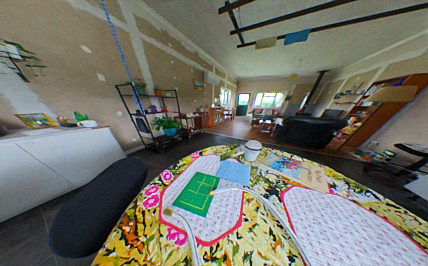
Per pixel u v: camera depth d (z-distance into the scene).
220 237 0.251
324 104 3.865
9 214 0.734
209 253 0.224
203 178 0.439
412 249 0.238
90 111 1.179
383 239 0.255
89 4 0.982
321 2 1.230
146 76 1.590
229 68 3.719
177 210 0.310
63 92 0.991
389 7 1.270
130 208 0.304
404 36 1.785
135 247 0.225
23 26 0.766
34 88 0.865
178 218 0.280
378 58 2.297
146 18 1.392
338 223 0.286
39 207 0.821
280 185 0.415
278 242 0.245
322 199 0.358
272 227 0.274
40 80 0.877
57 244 0.204
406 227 0.281
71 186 0.936
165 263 0.209
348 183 0.423
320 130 1.746
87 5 0.974
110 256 0.207
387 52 2.141
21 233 0.662
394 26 1.569
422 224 0.280
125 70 1.350
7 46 0.620
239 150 0.524
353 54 2.461
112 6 1.108
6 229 0.680
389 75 1.966
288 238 0.252
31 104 0.872
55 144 0.798
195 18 1.518
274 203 0.340
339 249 0.235
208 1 1.255
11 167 0.673
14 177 0.691
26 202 0.757
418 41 1.694
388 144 1.662
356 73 2.793
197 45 2.248
